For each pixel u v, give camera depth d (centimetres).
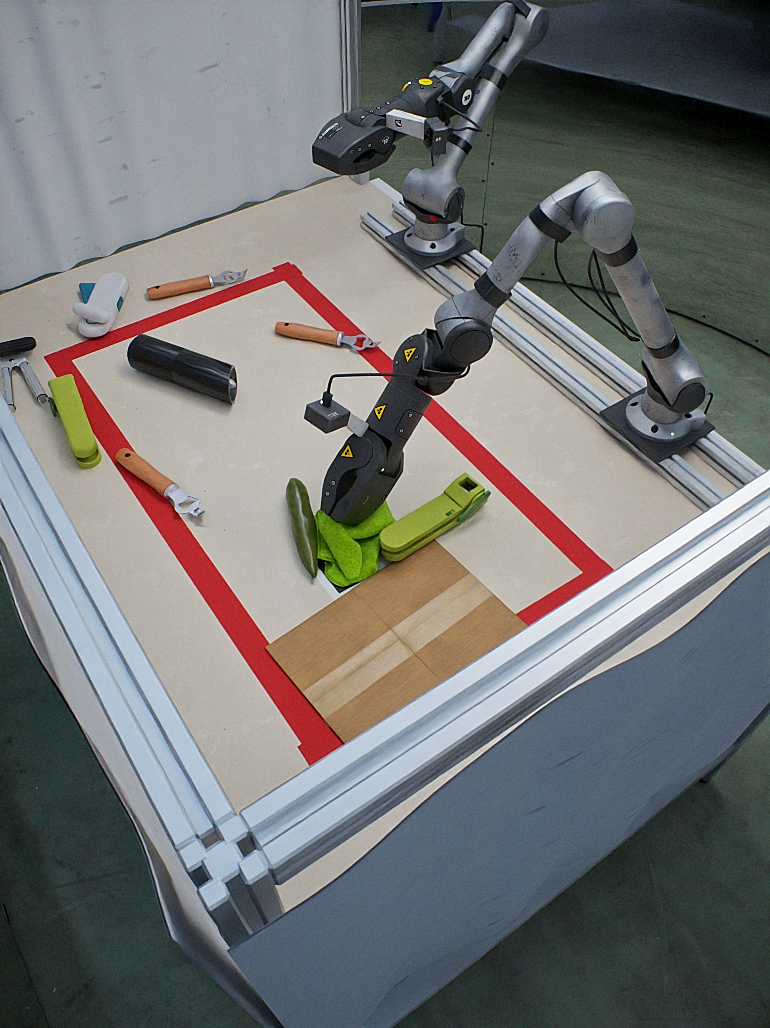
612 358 141.0
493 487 126.1
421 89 133.9
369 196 180.5
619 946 152.2
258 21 152.4
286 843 34.1
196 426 134.3
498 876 65.3
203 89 155.1
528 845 61.2
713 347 264.4
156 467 128.5
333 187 182.9
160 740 37.7
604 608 42.4
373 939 48.9
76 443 126.0
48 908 156.0
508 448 131.4
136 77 146.2
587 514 122.7
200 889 32.9
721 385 252.7
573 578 115.2
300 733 100.4
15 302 155.8
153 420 135.2
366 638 108.5
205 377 134.4
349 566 114.1
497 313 148.8
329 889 33.5
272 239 169.4
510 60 146.7
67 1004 145.5
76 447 125.6
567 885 138.2
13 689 185.8
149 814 65.2
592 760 51.0
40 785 171.6
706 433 129.0
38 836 164.8
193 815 35.5
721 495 121.2
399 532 114.5
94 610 42.2
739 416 243.9
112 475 127.4
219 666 106.2
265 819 34.8
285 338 148.8
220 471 128.0
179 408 137.0
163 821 34.7
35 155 144.3
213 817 34.8
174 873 42.6
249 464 128.9
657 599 42.0
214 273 161.7
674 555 44.1
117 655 40.6
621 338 266.9
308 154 178.5
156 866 35.2
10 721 180.8
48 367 143.7
